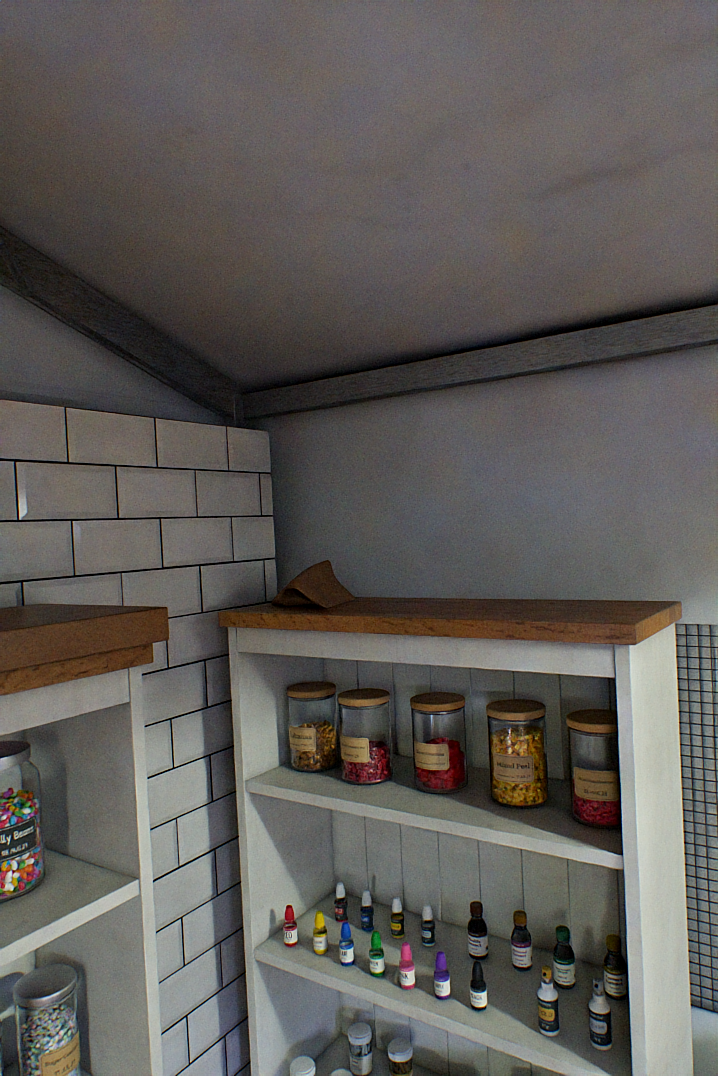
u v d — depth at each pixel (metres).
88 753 1.136
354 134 1.046
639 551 1.405
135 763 1.078
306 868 1.643
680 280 1.267
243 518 1.698
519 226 1.183
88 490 1.363
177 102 1.042
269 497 1.768
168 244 1.365
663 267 1.239
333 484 1.795
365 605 1.474
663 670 1.217
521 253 1.248
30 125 1.130
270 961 1.476
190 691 1.549
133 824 1.084
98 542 1.377
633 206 1.110
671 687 1.260
